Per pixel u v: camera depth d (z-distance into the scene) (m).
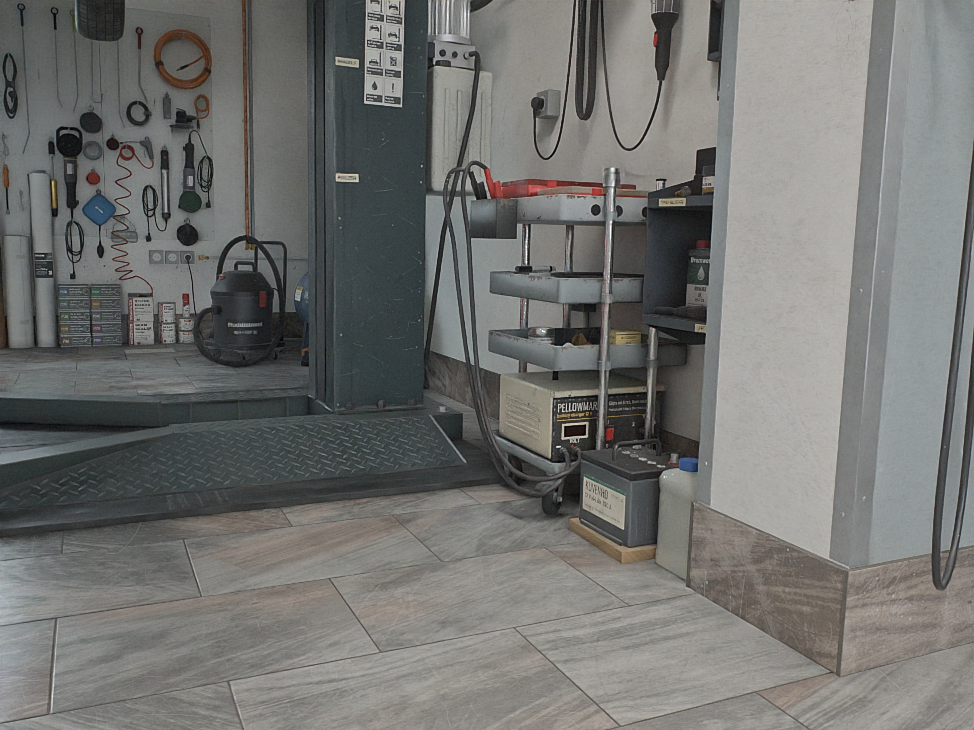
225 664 1.388
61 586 1.681
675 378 2.334
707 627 1.562
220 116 5.583
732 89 1.578
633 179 2.478
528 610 1.618
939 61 1.311
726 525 1.627
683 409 2.308
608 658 1.437
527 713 1.263
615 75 2.542
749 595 1.576
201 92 5.497
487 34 3.329
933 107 1.319
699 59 2.195
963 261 1.199
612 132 2.568
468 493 2.363
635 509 1.872
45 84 5.129
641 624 1.568
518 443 2.350
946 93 1.327
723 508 1.648
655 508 1.896
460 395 3.683
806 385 1.444
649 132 2.400
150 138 5.408
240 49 5.580
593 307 2.678
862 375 1.336
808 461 1.446
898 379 1.367
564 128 2.823
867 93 1.308
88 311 5.234
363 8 2.715
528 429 2.284
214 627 1.519
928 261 1.359
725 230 1.610
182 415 3.015
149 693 1.296
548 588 1.723
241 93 5.619
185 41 5.418
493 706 1.280
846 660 1.389
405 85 2.805
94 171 5.271
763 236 1.523
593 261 2.691
